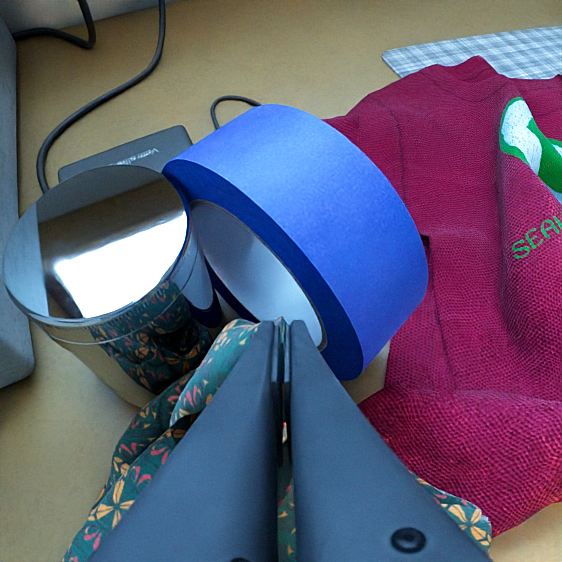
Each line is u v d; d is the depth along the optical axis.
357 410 0.070
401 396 0.196
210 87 0.351
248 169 0.145
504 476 0.180
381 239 0.159
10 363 0.175
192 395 0.129
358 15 0.454
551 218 0.249
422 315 0.254
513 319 0.246
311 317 0.219
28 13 0.361
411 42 0.433
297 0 0.461
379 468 0.055
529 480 0.178
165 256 0.145
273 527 0.055
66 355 0.208
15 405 0.187
